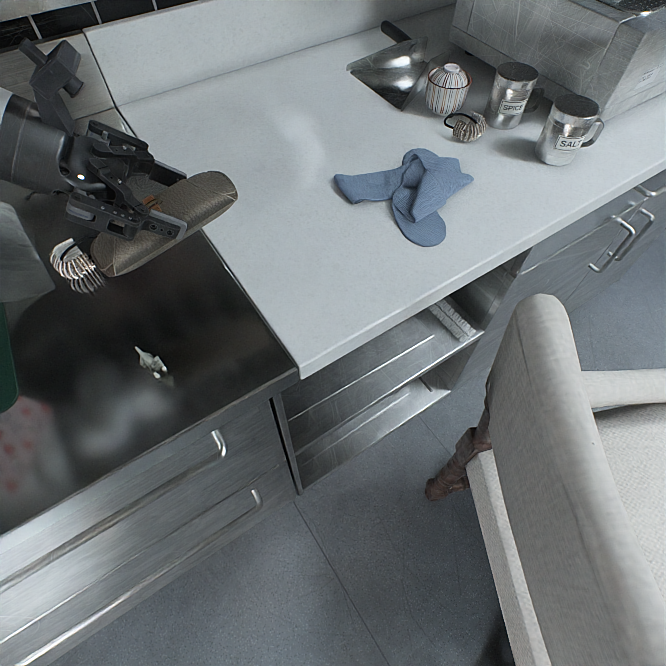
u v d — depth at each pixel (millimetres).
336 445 1229
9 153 358
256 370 526
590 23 707
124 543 702
